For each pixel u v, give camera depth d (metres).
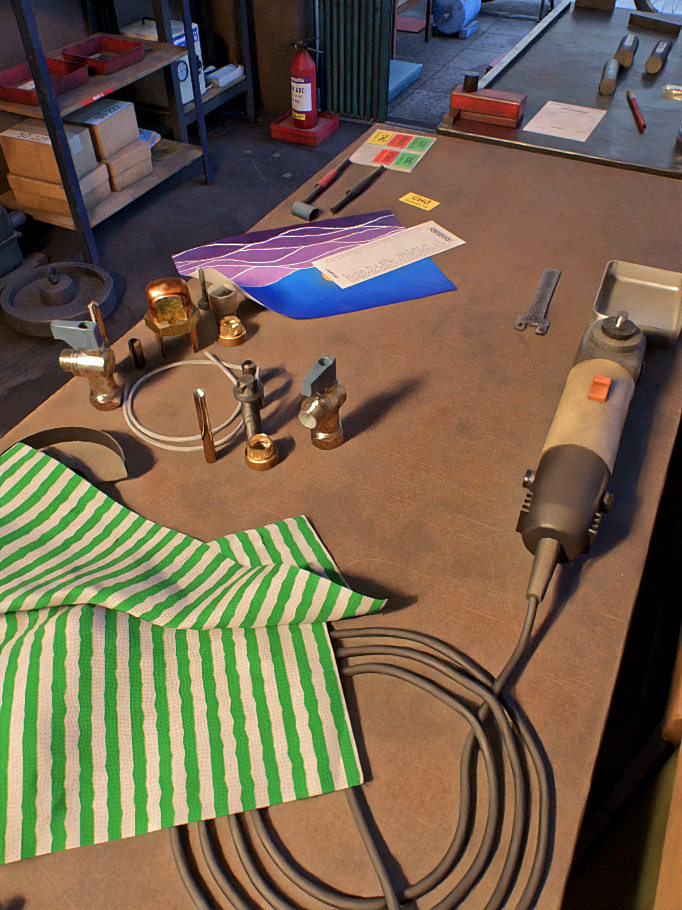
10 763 0.423
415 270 0.862
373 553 0.567
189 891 0.398
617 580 0.549
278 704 0.468
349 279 0.847
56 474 0.592
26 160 2.362
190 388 0.710
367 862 0.413
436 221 0.949
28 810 0.417
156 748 0.453
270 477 0.625
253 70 3.386
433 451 0.647
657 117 1.199
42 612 0.527
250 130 3.321
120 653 0.480
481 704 0.480
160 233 2.646
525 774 0.447
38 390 2.020
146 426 0.671
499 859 0.414
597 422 0.588
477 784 0.443
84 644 0.471
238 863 0.413
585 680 0.491
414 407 0.689
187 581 0.542
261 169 3.028
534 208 0.974
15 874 0.409
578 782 0.444
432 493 0.612
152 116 2.951
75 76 2.272
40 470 0.592
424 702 0.481
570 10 1.654
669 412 0.683
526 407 0.689
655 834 0.482
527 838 0.422
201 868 0.411
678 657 0.582
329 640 0.503
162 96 2.891
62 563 0.549
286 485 0.619
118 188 2.563
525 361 0.739
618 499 0.606
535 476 0.576
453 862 0.408
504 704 0.474
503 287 0.837
